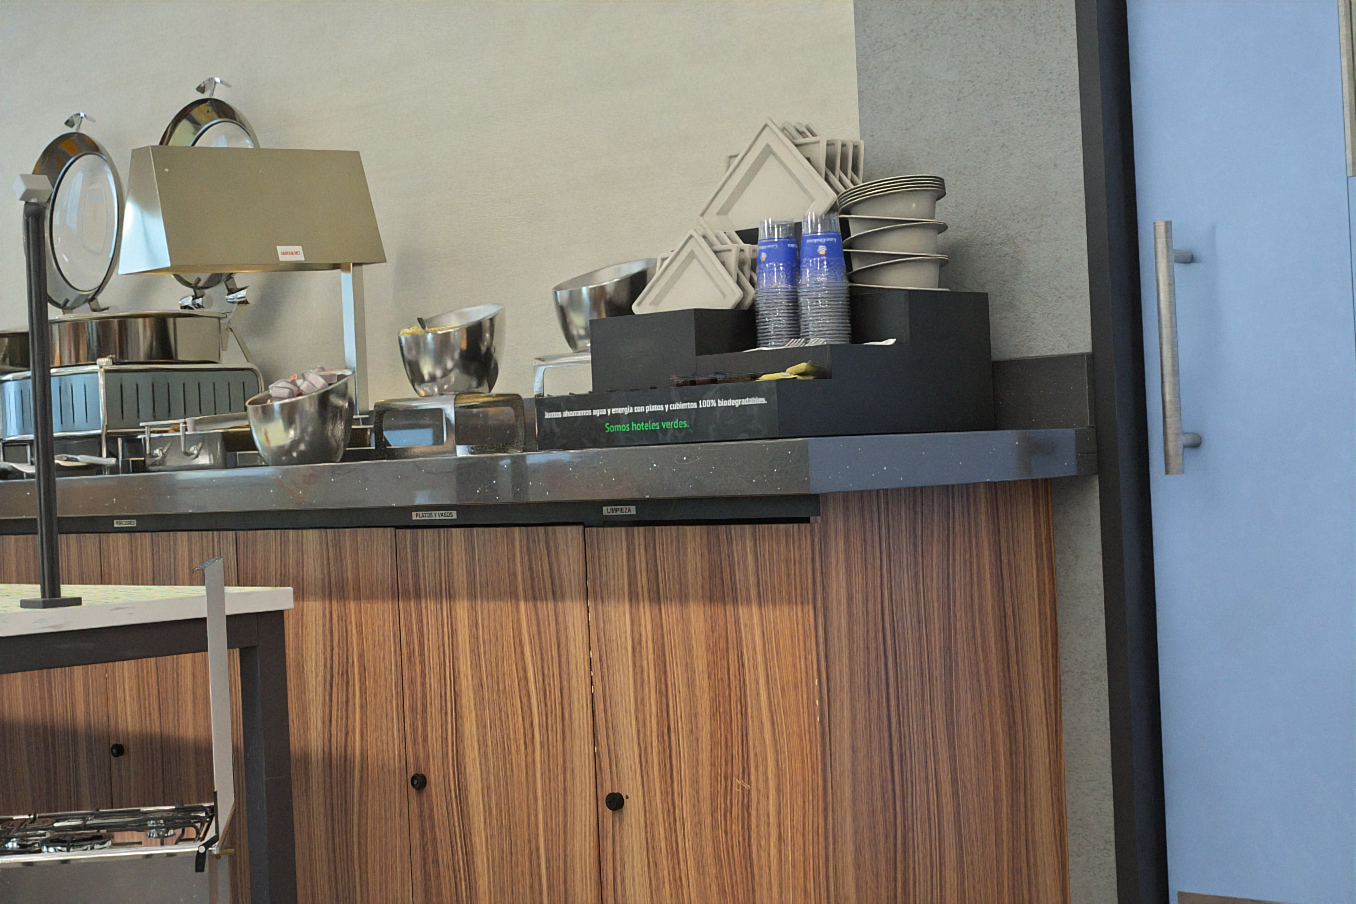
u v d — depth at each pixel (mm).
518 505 3136
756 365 2947
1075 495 3102
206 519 3657
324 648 3420
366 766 3358
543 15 3811
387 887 3332
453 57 3974
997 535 3029
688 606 2891
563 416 3044
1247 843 2994
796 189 3219
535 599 3091
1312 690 2923
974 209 3201
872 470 2712
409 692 3284
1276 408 2947
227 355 4469
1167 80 3045
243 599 3157
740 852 2841
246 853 3576
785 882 2790
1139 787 3055
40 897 2417
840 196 3111
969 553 2981
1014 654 3048
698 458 2747
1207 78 3003
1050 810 3097
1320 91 2890
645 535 2941
